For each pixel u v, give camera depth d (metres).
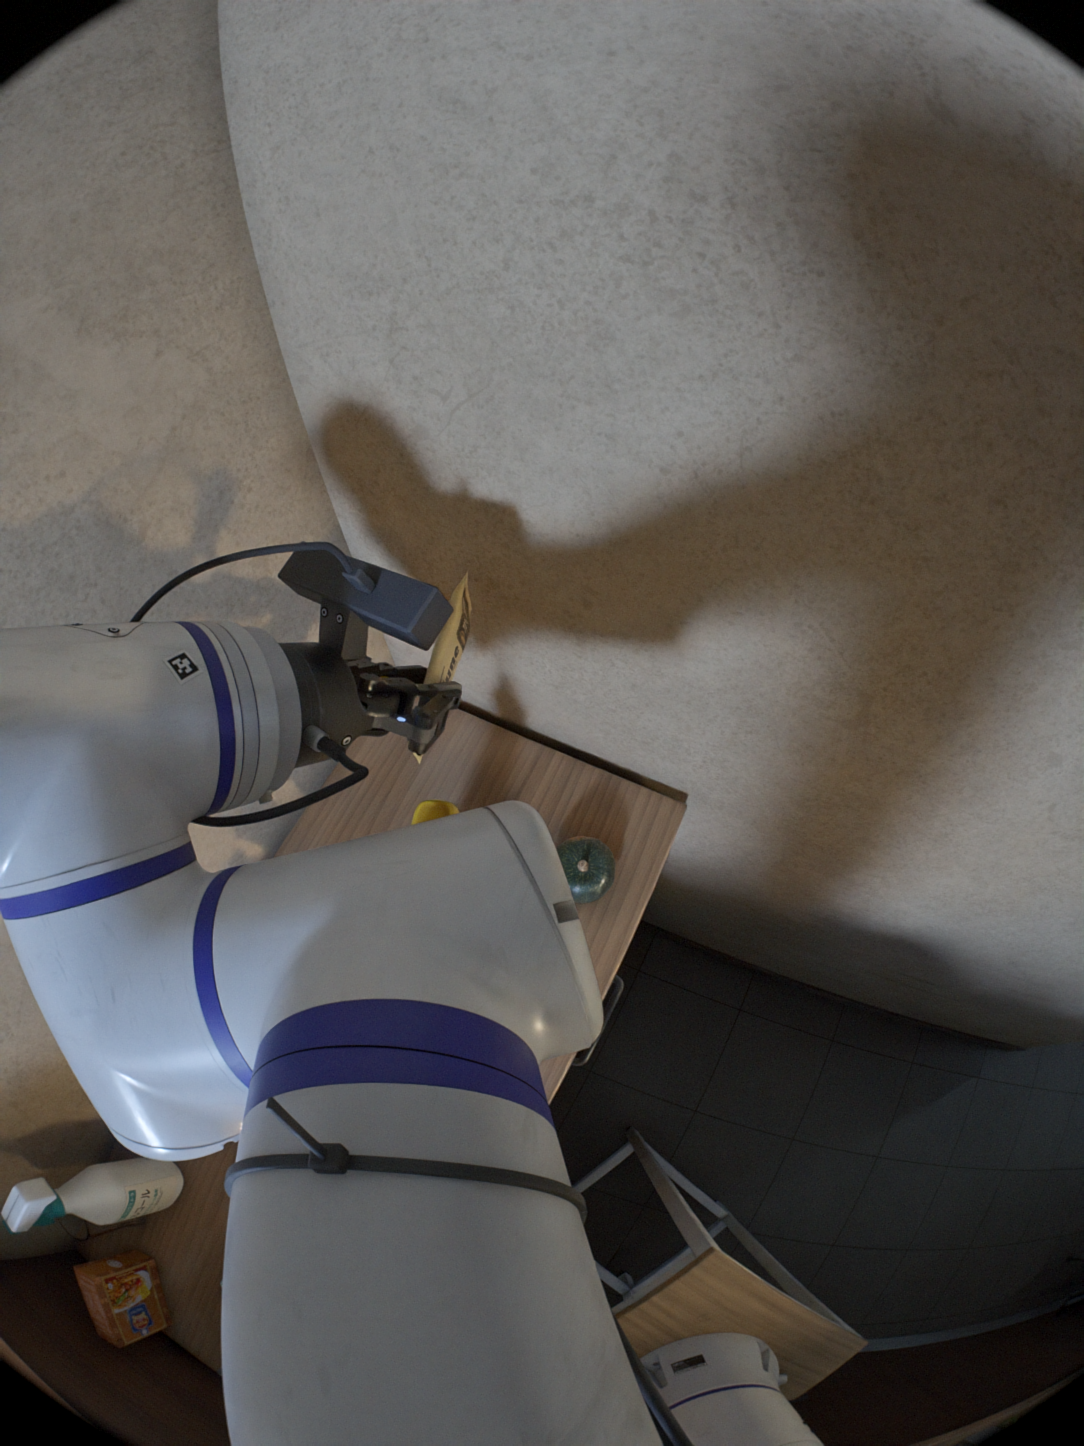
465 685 0.660
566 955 0.141
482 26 0.080
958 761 0.359
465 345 0.276
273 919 0.142
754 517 0.296
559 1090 1.103
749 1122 1.026
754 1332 0.277
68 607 0.257
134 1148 0.115
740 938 1.051
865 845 0.529
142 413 0.247
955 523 0.224
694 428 0.266
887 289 0.149
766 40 0.059
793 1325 0.273
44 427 0.183
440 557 0.471
